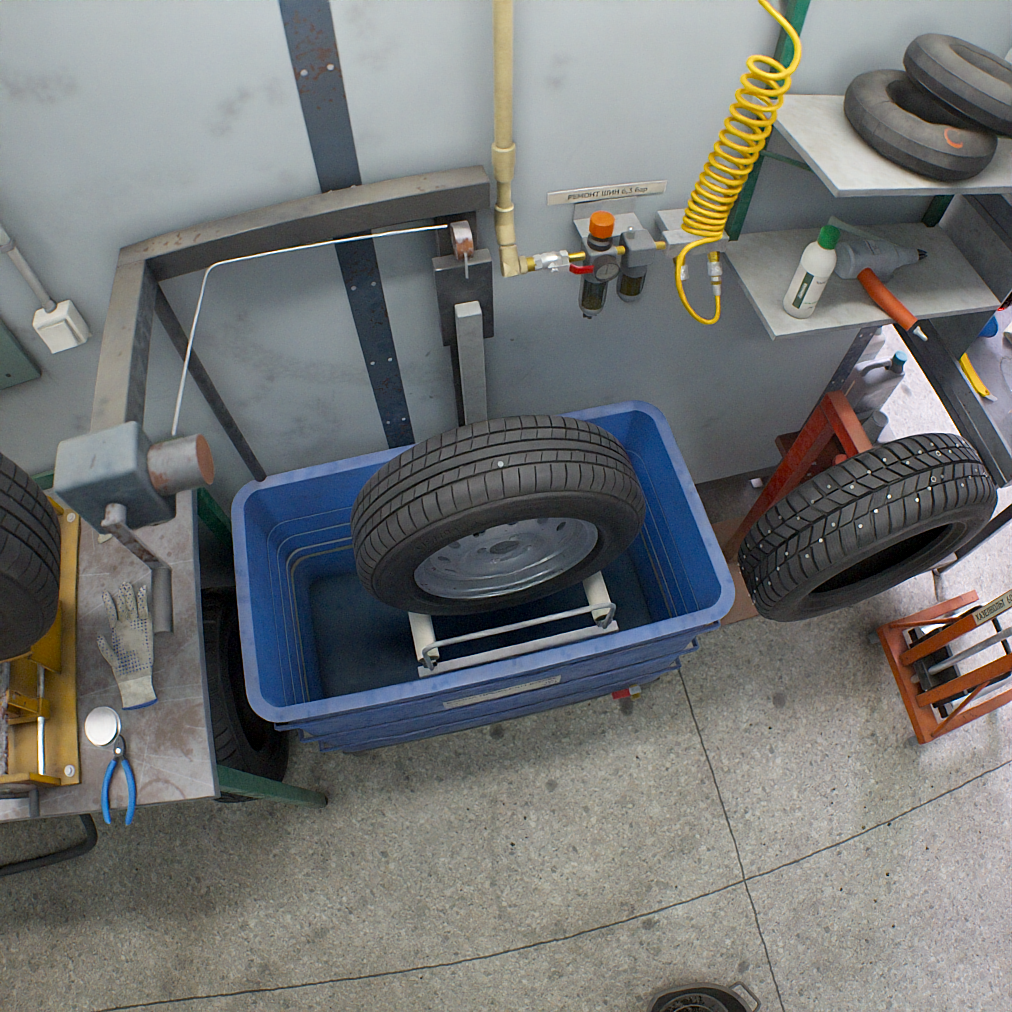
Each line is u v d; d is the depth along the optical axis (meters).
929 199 1.160
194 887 1.645
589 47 0.786
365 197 0.879
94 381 1.083
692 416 1.724
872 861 1.663
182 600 1.157
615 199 1.039
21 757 0.992
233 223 0.863
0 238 0.759
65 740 1.013
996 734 1.818
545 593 1.498
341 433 1.427
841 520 1.133
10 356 0.946
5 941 1.531
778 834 1.723
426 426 1.484
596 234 0.988
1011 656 1.361
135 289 0.808
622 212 1.067
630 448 1.643
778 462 2.117
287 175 0.858
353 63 0.736
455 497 1.069
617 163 0.976
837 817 1.735
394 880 1.684
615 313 1.299
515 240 1.002
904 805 1.736
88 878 1.632
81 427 1.173
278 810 1.770
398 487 1.122
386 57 0.740
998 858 1.633
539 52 0.781
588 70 0.819
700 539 1.364
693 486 1.412
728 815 1.758
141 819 1.732
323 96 0.765
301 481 1.427
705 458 1.958
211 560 1.774
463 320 1.053
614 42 0.785
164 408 1.203
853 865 1.662
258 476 1.403
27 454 1.185
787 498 1.247
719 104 0.903
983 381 1.374
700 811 1.768
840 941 1.558
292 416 1.334
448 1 0.690
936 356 1.390
